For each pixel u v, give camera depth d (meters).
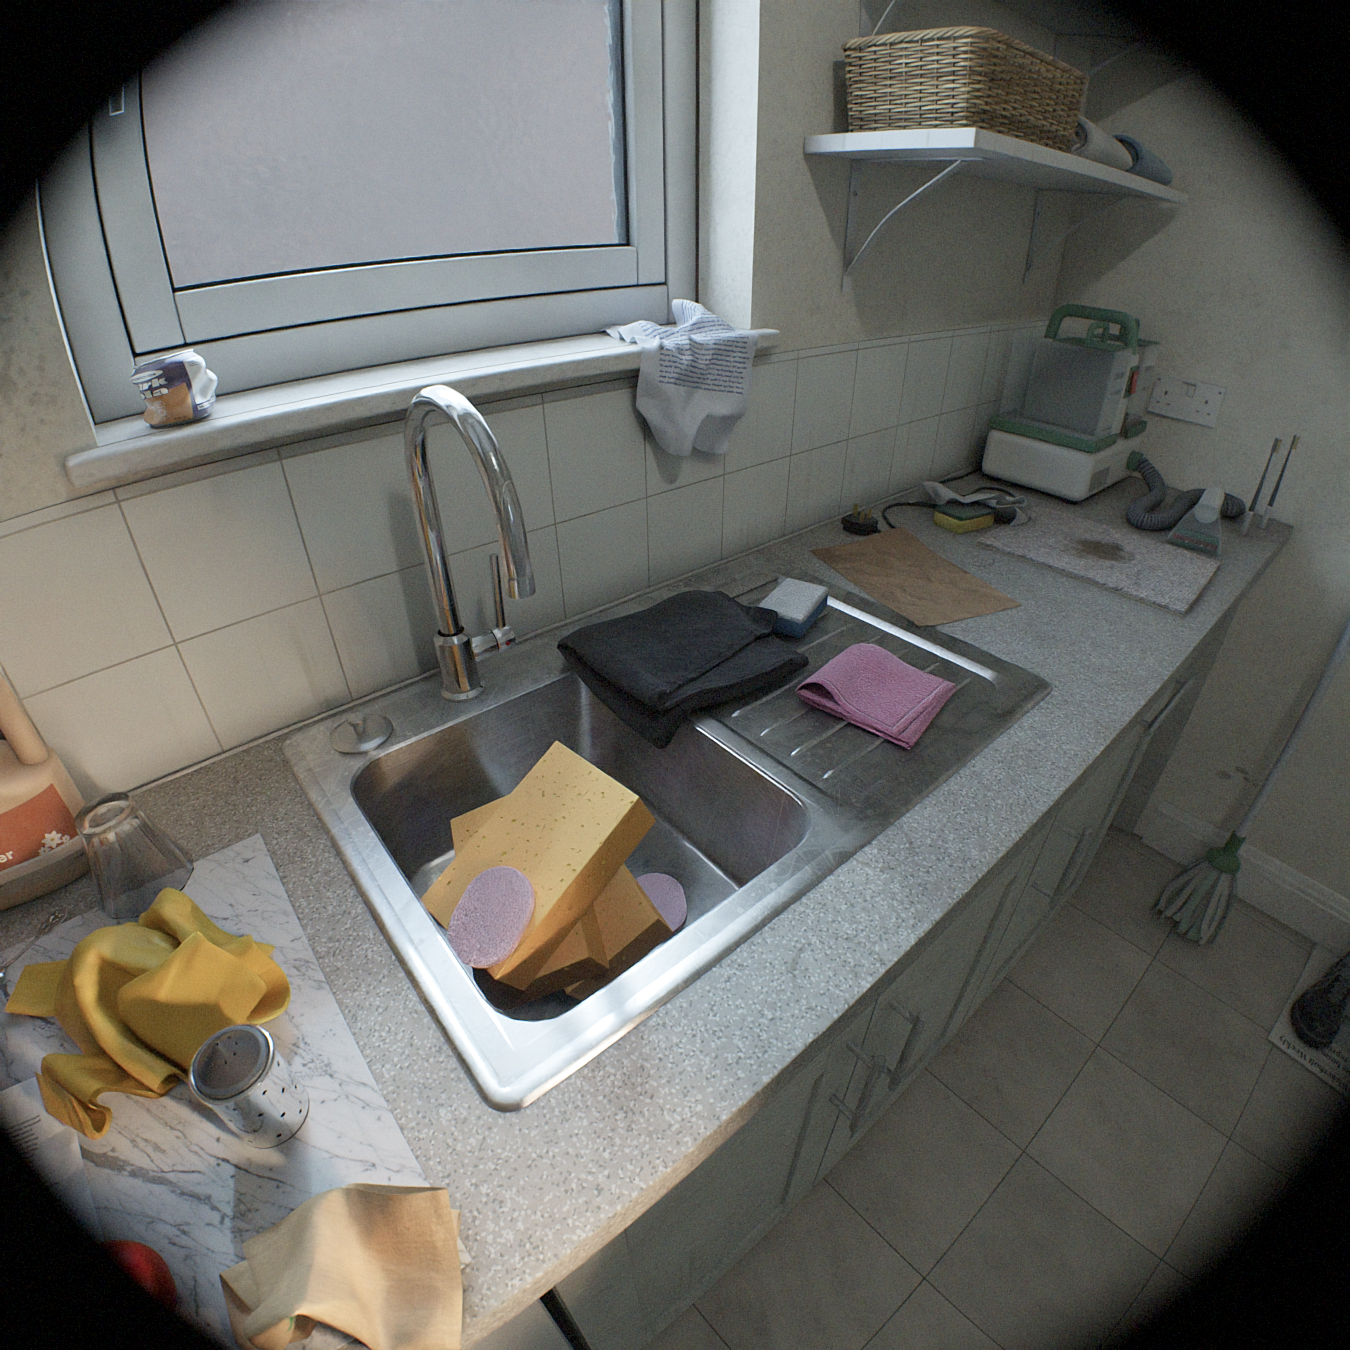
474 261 0.802
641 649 0.838
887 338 1.163
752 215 0.891
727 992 0.507
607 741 0.920
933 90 0.757
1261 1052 1.276
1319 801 1.411
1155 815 1.735
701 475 1.024
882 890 0.581
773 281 0.960
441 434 0.749
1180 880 1.506
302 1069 0.450
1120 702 0.796
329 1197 0.363
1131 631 0.932
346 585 0.752
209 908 0.561
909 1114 1.246
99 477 0.536
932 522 1.258
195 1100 0.426
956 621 0.957
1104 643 0.906
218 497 0.631
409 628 0.825
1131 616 0.967
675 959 0.527
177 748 0.701
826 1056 0.676
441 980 0.512
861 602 0.999
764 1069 0.458
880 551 1.148
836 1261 1.045
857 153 0.865
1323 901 1.446
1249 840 1.571
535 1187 0.396
